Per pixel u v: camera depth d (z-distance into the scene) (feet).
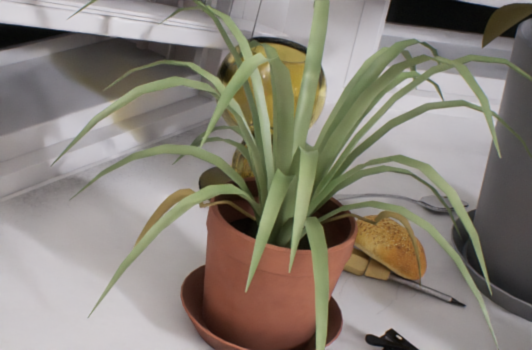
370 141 2.269
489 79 4.080
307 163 1.902
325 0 2.415
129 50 3.681
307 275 2.221
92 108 3.168
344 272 2.806
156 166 3.211
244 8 3.517
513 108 2.643
